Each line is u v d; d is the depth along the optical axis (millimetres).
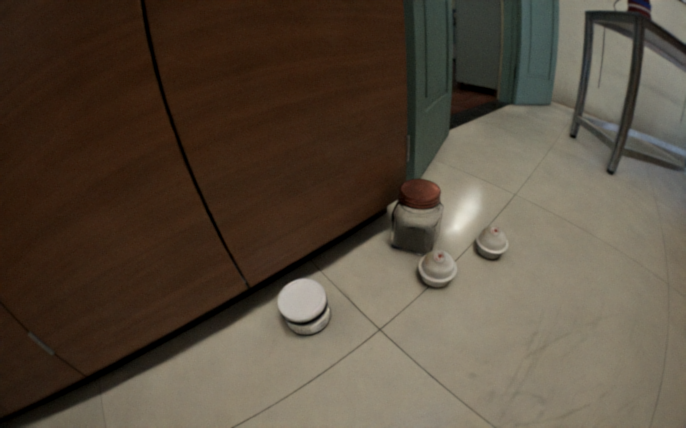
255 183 346
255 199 357
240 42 246
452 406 293
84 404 240
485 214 636
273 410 313
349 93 377
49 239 170
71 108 150
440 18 649
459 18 1577
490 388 301
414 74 552
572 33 1252
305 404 322
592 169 776
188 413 293
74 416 205
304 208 422
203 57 229
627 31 545
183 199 287
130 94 194
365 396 328
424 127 705
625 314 305
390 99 435
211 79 247
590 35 688
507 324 384
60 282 191
